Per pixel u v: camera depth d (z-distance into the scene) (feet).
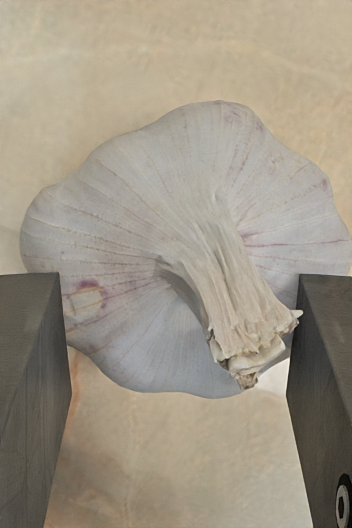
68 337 0.390
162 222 0.325
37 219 0.369
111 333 0.367
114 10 0.395
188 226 0.316
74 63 0.412
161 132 0.348
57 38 0.403
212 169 0.327
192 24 0.401
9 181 0.451
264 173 0.339
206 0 0.393
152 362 0.372
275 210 0.341
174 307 0.348
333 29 0.402
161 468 0.573
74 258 0.356
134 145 0.349
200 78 0.420
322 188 0.360
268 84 0.422
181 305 0.349
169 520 0.600
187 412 0.546
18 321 0.312
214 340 0.266
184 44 0.408
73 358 0.521
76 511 0.593
